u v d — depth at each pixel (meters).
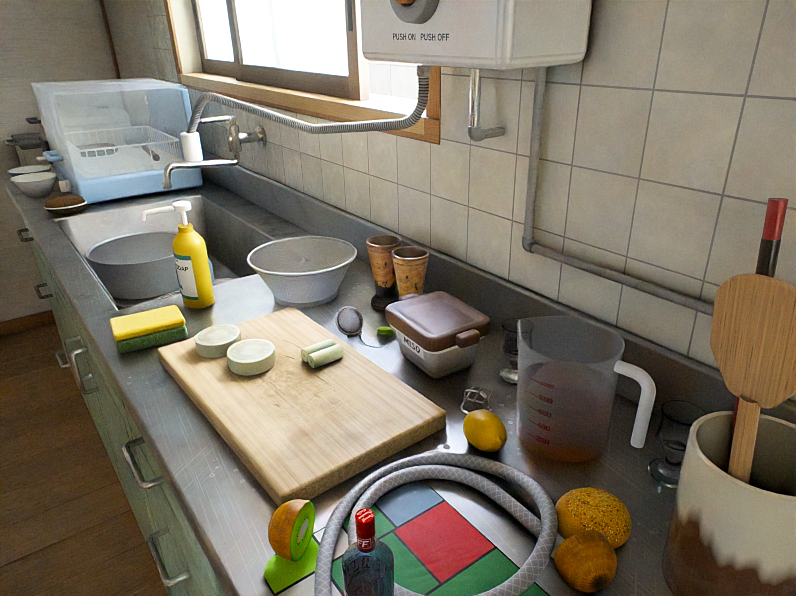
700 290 0.716
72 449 2.058
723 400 0.715
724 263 0.684
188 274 1.088
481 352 0.956
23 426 2.183
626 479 0.689
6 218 2.683
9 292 2.787
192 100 2.016
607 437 0.757
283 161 1.566
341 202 1.372
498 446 0.703
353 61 1.252
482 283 1.017
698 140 0.671
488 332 0.876
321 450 0.702
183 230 1.071
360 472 0.706
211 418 0.782
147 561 1.623
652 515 0.639
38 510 1.805
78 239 1.710
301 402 0.792
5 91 2.534
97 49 2.673
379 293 1.098
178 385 0.885
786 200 0.467
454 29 0.704
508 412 0.808
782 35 0.582
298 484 0.651
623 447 0.740
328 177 1.390
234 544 0.613
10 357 2.640
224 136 1.866
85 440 2.100
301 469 0.673
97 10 2.628
